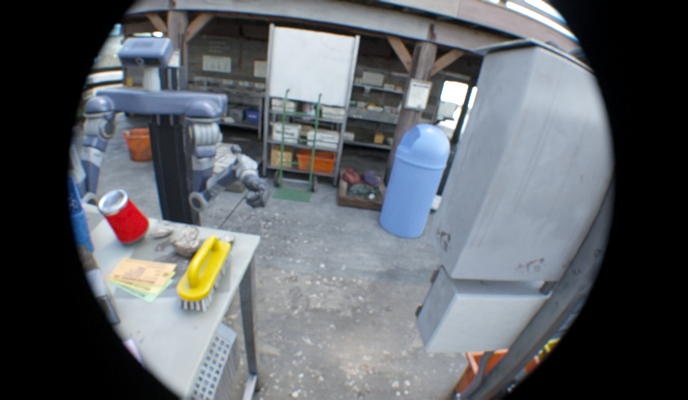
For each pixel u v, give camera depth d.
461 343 0.489
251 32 4.498
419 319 0.563
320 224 2.267
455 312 0.444
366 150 5.160
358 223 2.384
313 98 2.716
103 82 4.305
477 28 3.036
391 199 2.248
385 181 3.384
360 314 1.420
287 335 1.223
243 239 0.635
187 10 2.565
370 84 4.886
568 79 0.276
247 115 4.744
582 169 0.327
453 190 0.442
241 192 2.607
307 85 2.661
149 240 0.559
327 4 2.465
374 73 4.803
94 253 0.467
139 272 0.458
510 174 0.330
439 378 1.089
